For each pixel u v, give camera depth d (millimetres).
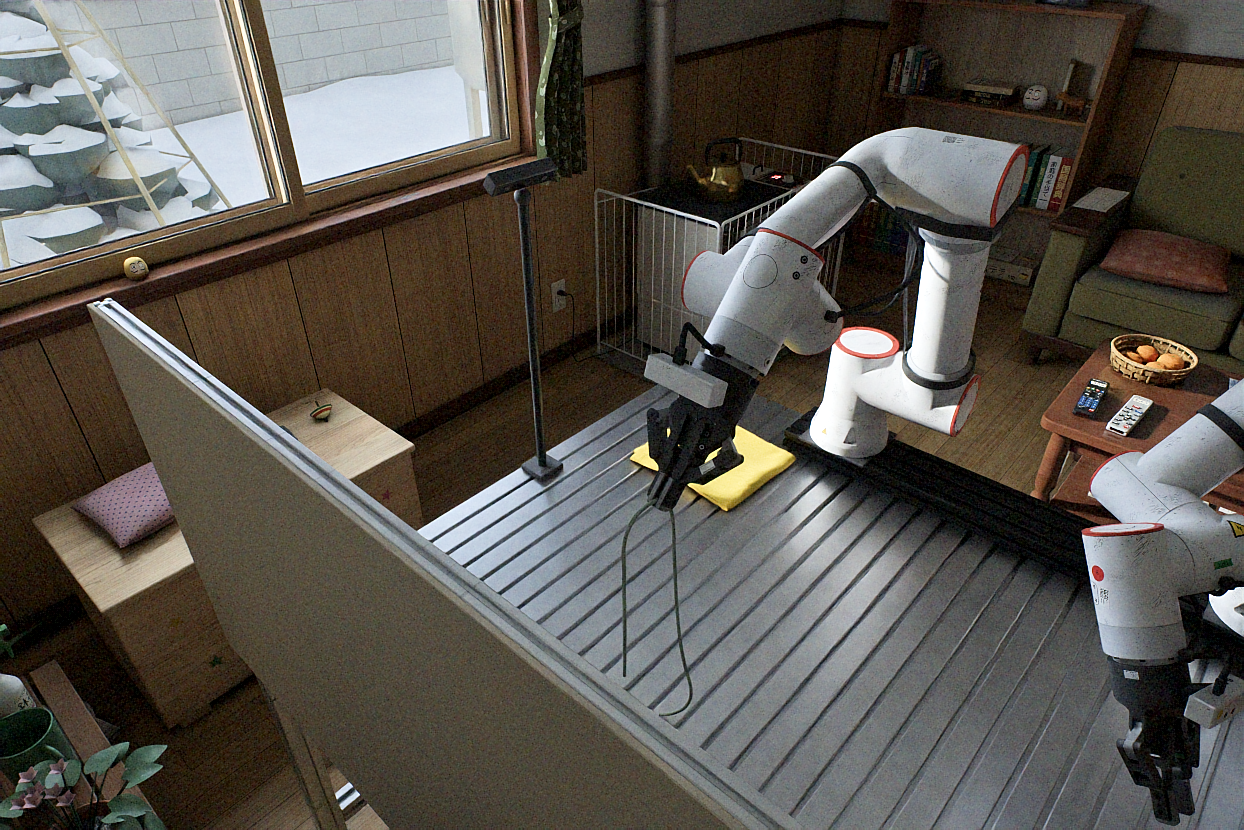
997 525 1378
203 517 957
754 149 3844
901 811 999
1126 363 2328
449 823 777
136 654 1724
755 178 3230
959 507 1416
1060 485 2637
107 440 2087
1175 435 962
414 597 574
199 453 834
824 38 3938
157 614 1726
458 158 2631
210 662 1876
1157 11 3148
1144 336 2437
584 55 2815
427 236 2603
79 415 2012
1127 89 3320
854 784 1029
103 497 1818
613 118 3042
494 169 2674
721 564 1364
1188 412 2199
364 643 713
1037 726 1097
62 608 2152
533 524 1447
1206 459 929
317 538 675
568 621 1258
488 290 2894
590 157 3029
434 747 701
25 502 1994
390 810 937
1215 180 3002
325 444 2088
